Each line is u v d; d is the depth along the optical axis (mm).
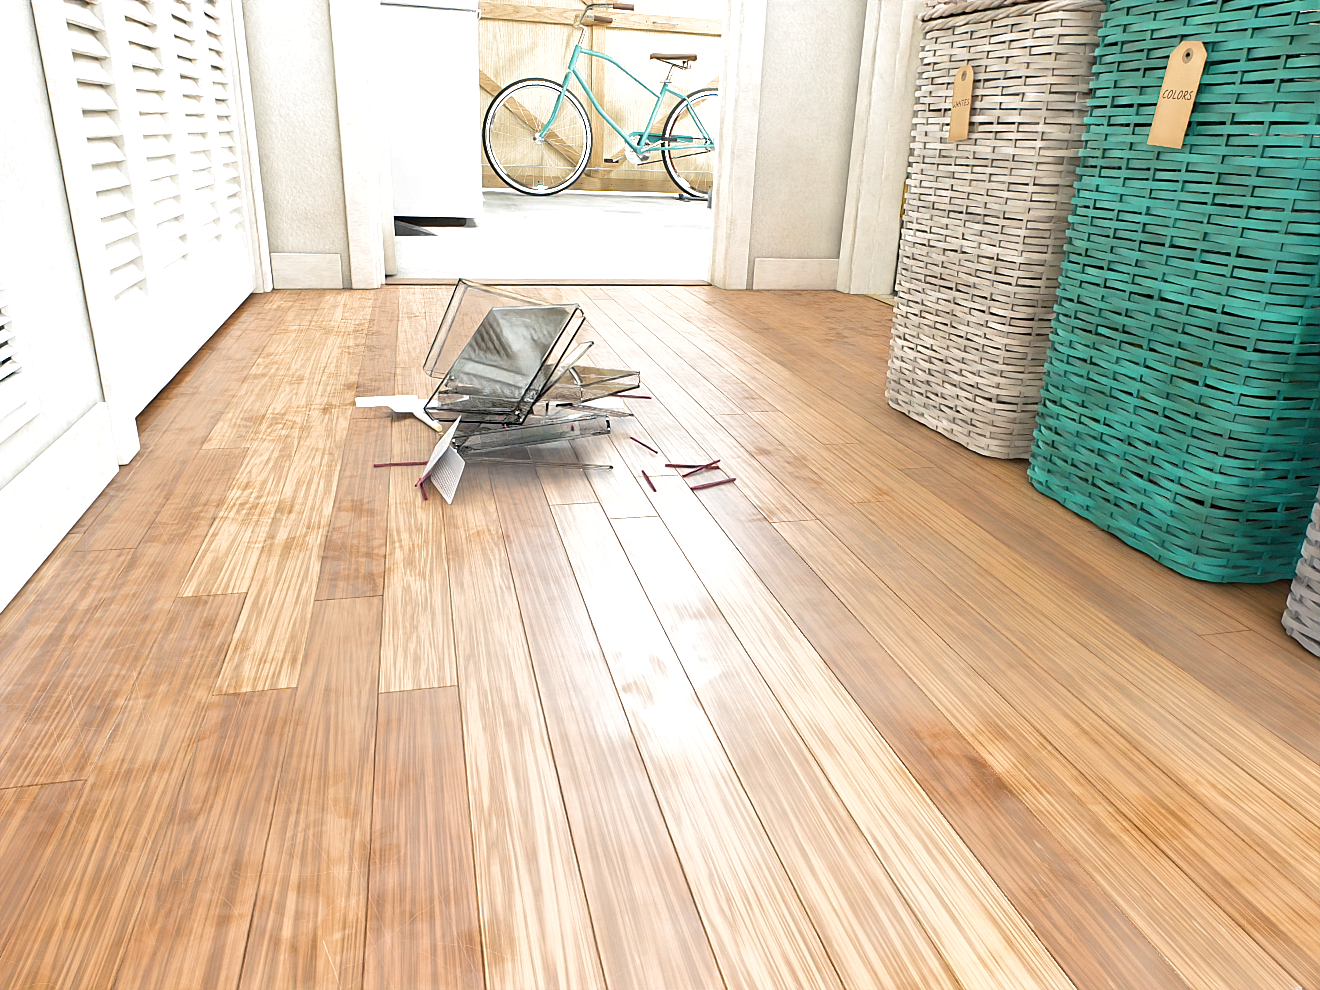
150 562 852
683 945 474
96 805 552
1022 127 1109
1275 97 771
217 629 746
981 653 760
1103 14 965
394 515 977
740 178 2414
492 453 1175
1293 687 730
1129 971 470
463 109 3603
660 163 6197
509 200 5282
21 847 518
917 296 1348
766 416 1383
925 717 671
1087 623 815
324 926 476
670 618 793
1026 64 1089
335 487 1045
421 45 3488
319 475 1078
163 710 642
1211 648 783
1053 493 1096
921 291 1344
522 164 5987
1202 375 869
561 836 543
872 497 1084
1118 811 584
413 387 1454
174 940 464
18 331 809
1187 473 893
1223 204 1106
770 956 469
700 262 3037
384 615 778
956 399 1280
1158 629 810
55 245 936
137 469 1072
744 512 1025
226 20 1971
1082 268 1021
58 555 858
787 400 1472
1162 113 881
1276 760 640
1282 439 840
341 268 2269
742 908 498
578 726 644
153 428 1214
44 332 896
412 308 2075
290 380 1463
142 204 1287
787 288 2560
